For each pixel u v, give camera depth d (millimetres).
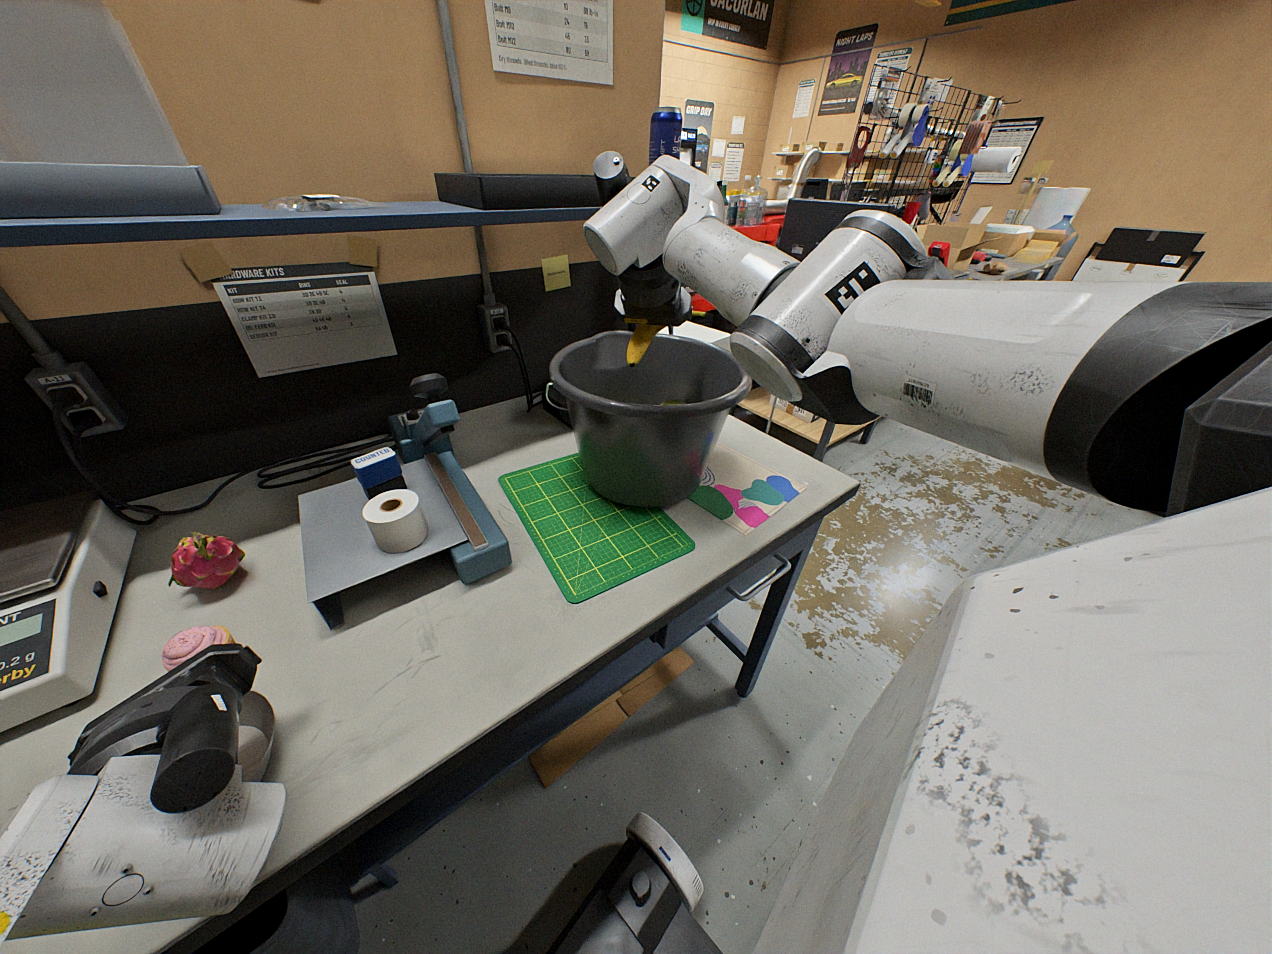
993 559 1907
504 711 491
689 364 849
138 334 696
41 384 631
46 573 511
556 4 808
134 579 638
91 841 223
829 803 120
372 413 968
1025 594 73
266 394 834
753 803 1159
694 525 752
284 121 677
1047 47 4609
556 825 1113
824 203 1947
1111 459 171
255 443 863
